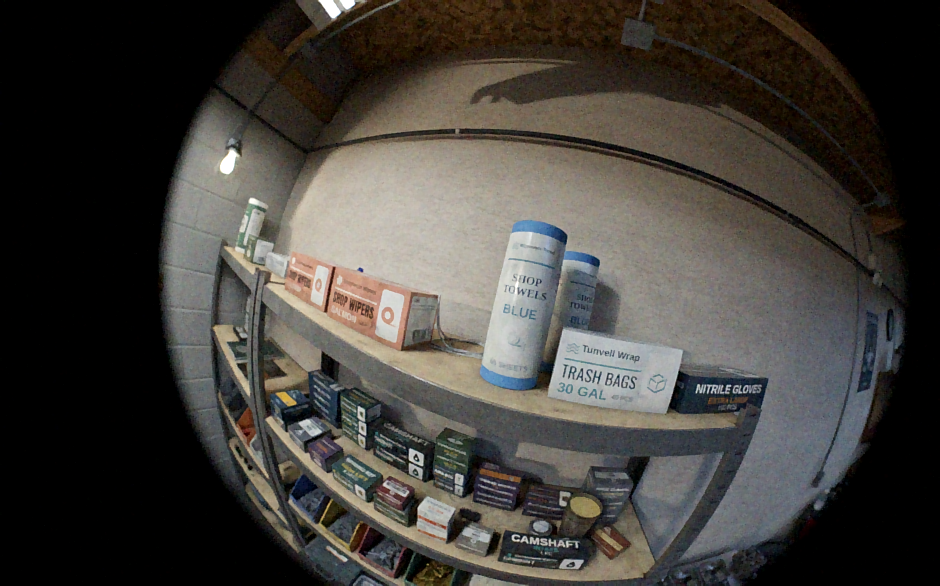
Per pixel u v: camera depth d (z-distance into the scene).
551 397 0.329
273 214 0.767
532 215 0.688
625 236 0.656
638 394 0.312
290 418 0.339
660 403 0.304
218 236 0.421
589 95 0.761
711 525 0.418
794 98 0.497
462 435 0.489
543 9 0.636
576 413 0.284
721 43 0.503
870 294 0.454
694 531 0.186
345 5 0.194
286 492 0.261
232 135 0.339
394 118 0.834
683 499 0.479
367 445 0.450
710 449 0.226
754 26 0.315
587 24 0.684
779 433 0.468
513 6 0.630
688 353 0.584
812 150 0.650
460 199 0.718
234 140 0.356
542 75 0.801
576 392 0.326
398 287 0.377
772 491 0.394
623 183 0.684
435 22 0.705
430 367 0.332
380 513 0.258
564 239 0.391
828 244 0.565
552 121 0.746
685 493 0.485
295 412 0.361
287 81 0.493
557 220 0.680
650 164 0.690
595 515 0.315
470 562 0.212
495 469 0.462
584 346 0.337
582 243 0.663
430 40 0.828
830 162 0.625
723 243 0.626
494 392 0.306
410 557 0.306
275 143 0.629
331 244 0.747
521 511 0.403
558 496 0.430
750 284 0.594
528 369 0.345
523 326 0.345
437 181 0.739
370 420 0.477
